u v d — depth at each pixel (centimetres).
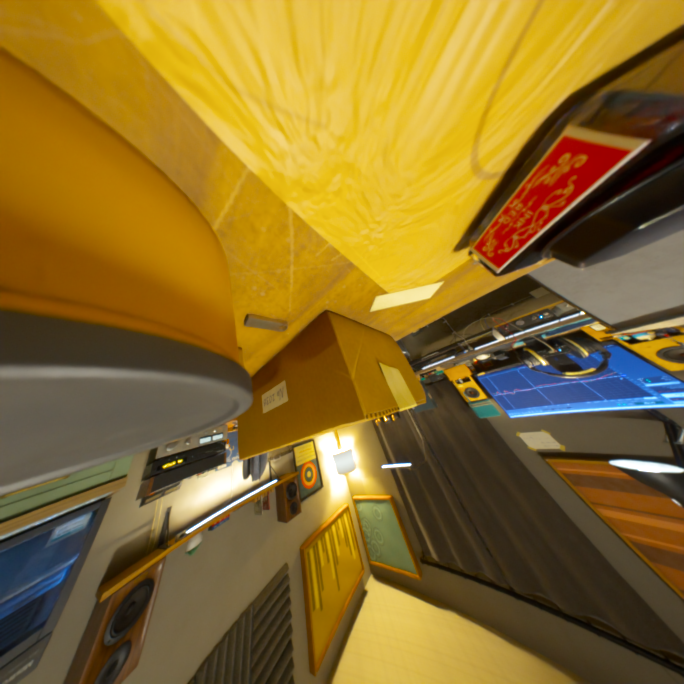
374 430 242.1
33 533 96.2
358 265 13.0
